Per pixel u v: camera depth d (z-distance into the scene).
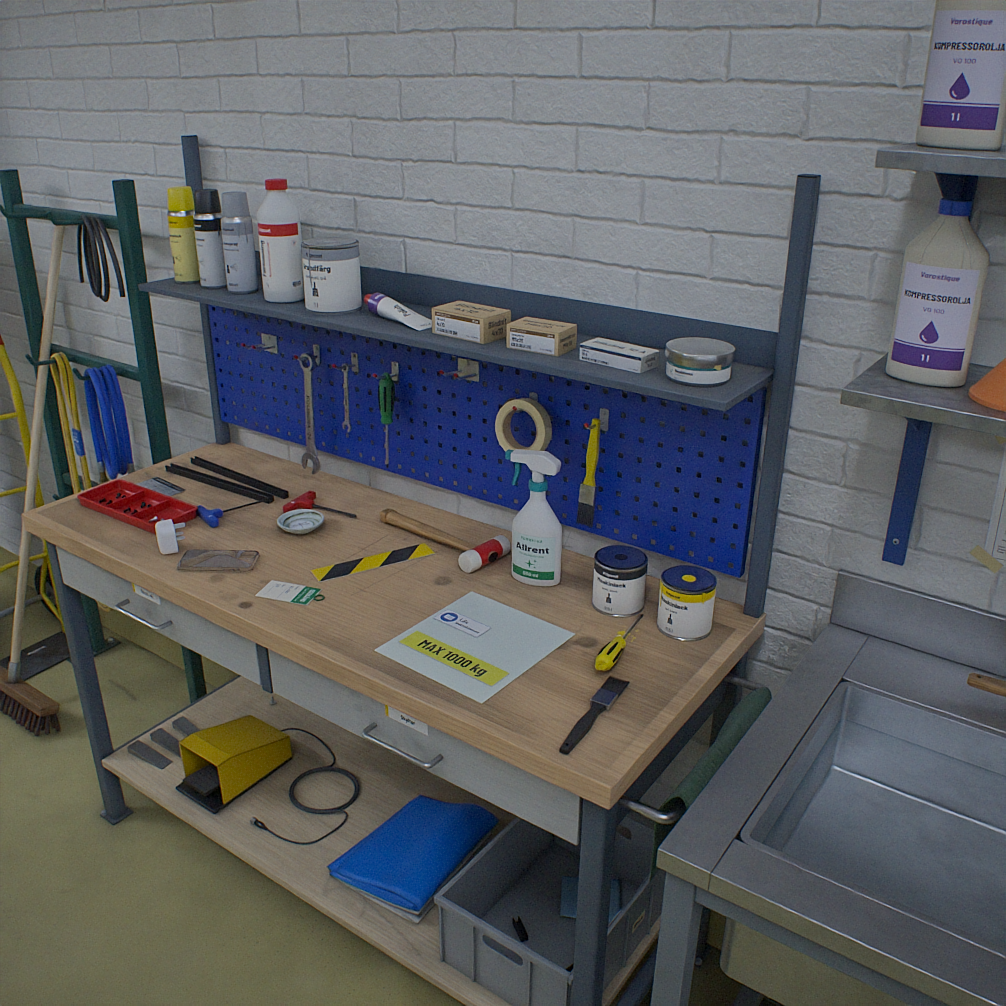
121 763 2.301
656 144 1.538
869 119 1.340
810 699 1.429
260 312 1.899
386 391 1.956
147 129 2.253
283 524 1.981
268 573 1.816
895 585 1.543
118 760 2.311
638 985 1.771
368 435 2.092
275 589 1.757
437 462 1.998
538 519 1.725
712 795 1.239
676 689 1.486
